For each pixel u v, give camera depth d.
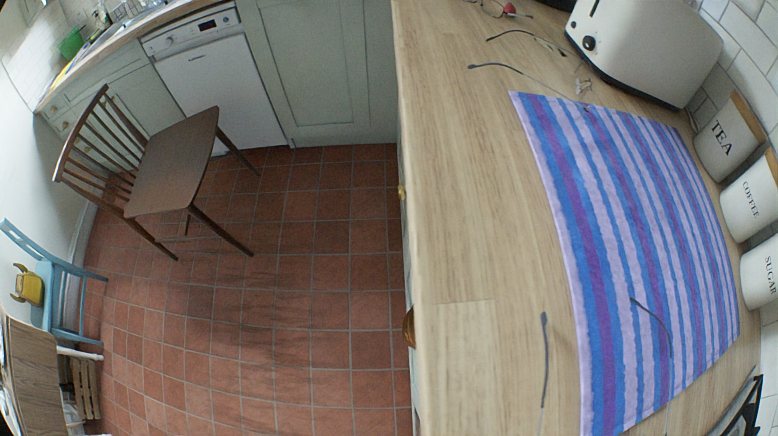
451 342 0.157
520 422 0.131
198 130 0.821
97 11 0.564
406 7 0.355
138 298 0.941
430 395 0.142
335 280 1.067
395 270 1.094
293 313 0.997
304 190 1.247
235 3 0.585
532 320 0.163
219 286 1.023
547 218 0.197
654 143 0.248
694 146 0.264
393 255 1.122
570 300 0.168
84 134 0.815
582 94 0.277
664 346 0.142
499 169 0.216
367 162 1.324
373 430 0.805
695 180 0.229
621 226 0.193
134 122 0.886
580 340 0.152
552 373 0.145
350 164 1.316
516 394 0.140
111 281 0.952
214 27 0.629
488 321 0.163
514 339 0.157
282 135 1.170
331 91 0.983
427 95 0.252
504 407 0.137
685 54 0.194
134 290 0.956
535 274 0.177
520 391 0.141
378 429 0.808
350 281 1.068
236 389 0.831
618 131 0.248
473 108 0.247
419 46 0.296
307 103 1.025
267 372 0.881
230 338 0.927
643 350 0.143
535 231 0.192
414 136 0.227
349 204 1.220
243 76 0.845
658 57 0.220
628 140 0.243
